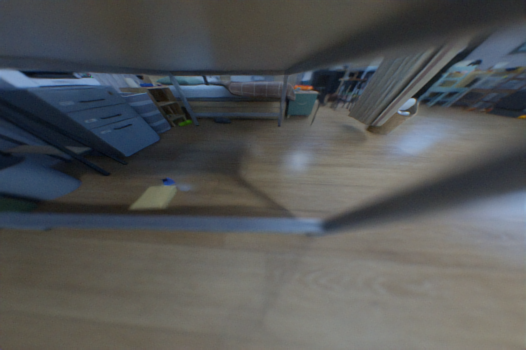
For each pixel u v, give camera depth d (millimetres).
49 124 588
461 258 433
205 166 898
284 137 1339
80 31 204
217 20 168
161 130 1424
